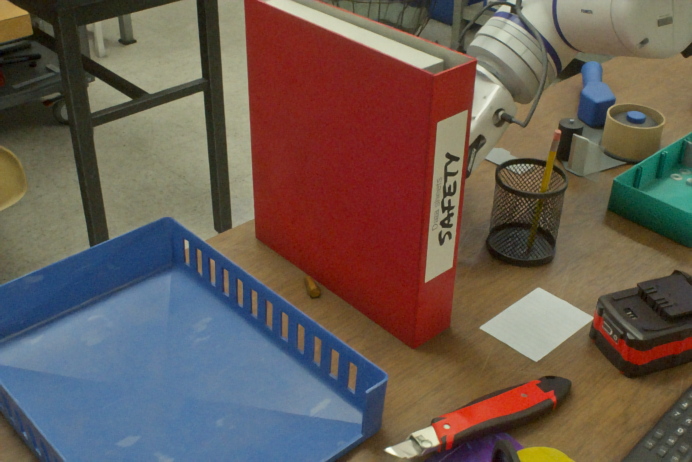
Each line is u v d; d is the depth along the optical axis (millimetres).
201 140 2852
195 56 3453
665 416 775
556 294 952
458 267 992
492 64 951
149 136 2871
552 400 792
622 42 836
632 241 1042
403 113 757
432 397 816
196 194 2565
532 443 769
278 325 853
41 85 2765
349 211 871
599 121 1286
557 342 884
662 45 827
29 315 877
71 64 1841
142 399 802
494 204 1021
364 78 781
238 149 2804
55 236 2368
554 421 791
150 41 3583
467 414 765
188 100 3108
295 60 850
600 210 1101
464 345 879
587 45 899
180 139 2856
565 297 948
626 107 1244
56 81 2795
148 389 813
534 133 1279
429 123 737
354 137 822
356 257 891
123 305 918
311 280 952
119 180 2627
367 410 743
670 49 831
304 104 865
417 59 761
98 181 2013
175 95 2071
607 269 993
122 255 930
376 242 855
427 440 737
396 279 852
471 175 1171
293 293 947
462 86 744
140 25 3738
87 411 787
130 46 3534
